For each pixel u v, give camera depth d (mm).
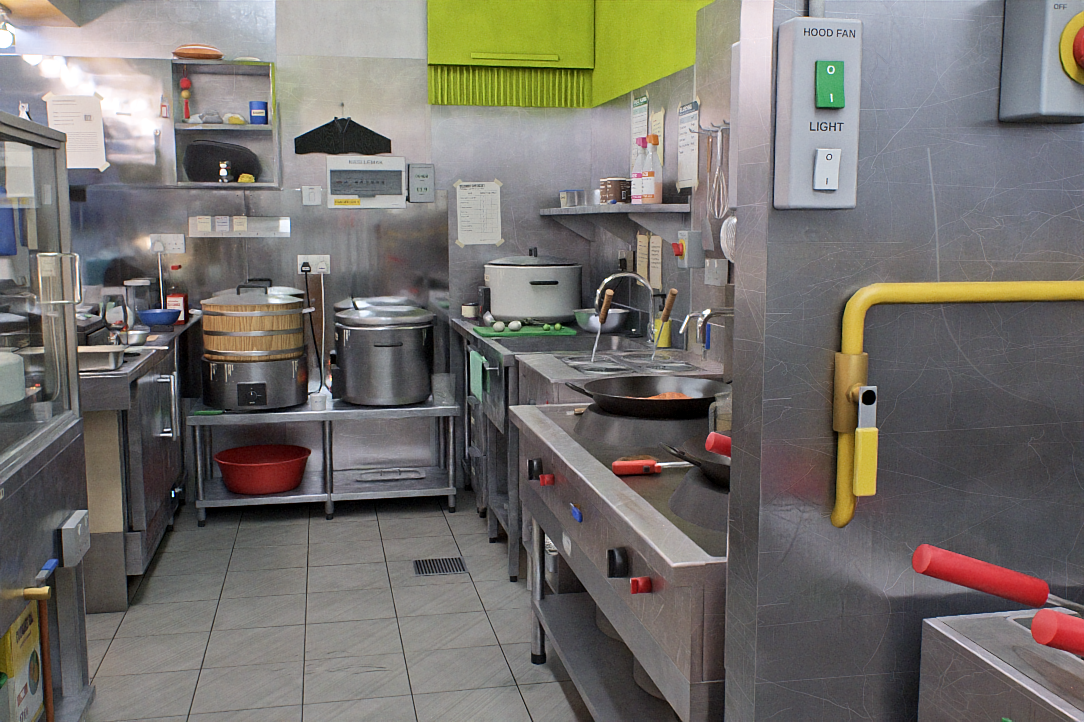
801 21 997
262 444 5068
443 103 5034
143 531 3660
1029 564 1170
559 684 3038
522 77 5093
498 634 3406
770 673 1122
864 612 1136
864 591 1132
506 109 5096
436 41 4933
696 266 3693
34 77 4349
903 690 1158
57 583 2519
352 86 4939
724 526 1907
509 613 3590
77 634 2559
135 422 3555
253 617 3555
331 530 4561
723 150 3506
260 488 4666
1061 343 1142
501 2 4970
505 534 4502
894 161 1075
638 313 4434
